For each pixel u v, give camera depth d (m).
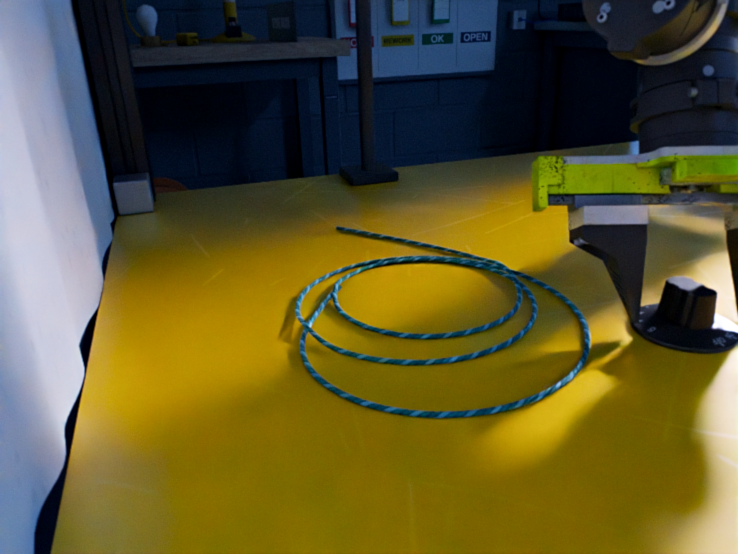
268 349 0.372
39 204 0.314
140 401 0.325
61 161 0.392
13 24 0.337
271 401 0.321
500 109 2.639
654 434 0.286
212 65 1.741
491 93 2.598
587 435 0.287
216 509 0.251
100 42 0.611
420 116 2.541
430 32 2.396
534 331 0.382
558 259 0.491
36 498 0.252
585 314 0.401
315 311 0.411
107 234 0.557
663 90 0.353
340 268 0.479
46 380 0.276
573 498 0.251
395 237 0.542
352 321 0.398
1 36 0.312
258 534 0.238
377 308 0.419
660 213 0.591
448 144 2.627
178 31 2.152
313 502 0.253
